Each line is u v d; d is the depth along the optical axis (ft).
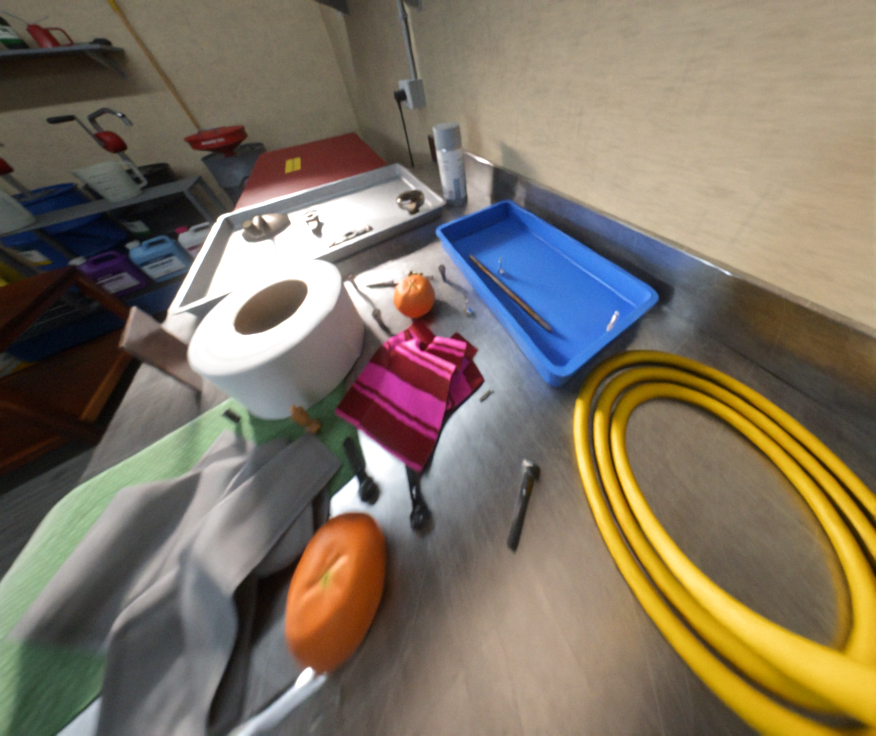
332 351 0.939
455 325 1.170
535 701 0.482
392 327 1.199
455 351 1.001
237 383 0.767
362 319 1.256
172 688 0.529
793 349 0.803
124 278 4.697
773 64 0.663
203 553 0.606
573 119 1.233
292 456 0.789
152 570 0.649
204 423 0.941
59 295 3.560
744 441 0.744
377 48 3.424
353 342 1.043
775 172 0.728
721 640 0.491
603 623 0.538
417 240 1.753
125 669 0.530
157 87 5.287
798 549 0.586
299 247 1.822
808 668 0.308
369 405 0.930
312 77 6.565
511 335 1.077
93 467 0.871
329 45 6.469
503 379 0.956
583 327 1.079
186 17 5.099
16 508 2.961
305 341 0.830
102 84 4.913
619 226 1.179
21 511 2.933
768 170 0.739
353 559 0.551
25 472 3.247
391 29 2.770
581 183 1.331
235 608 0.598
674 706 0.465
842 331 0.699
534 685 0.494
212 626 0.555
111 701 0.509
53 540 0.722
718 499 0.660
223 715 0.499
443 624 0.558
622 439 0.748
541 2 1.155
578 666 0.504
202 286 1.520
